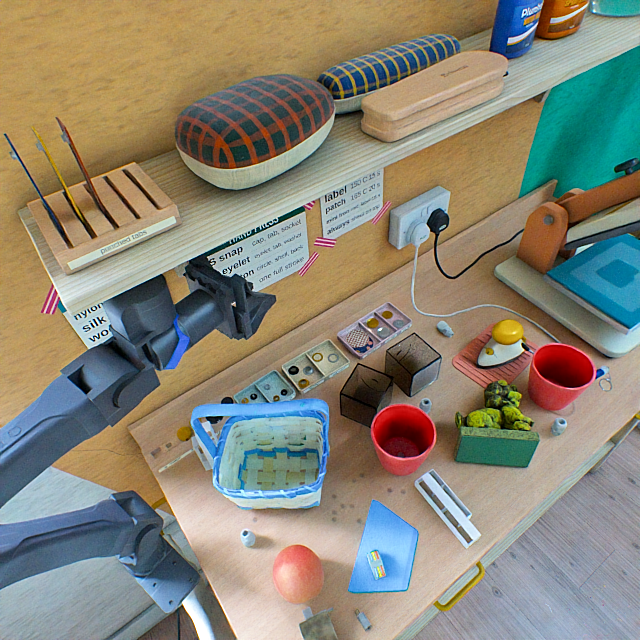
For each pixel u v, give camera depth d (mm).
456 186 1087
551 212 1020
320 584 699
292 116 523
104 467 938
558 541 1572
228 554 785
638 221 804
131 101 575
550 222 1024
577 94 1160
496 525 784
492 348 970
